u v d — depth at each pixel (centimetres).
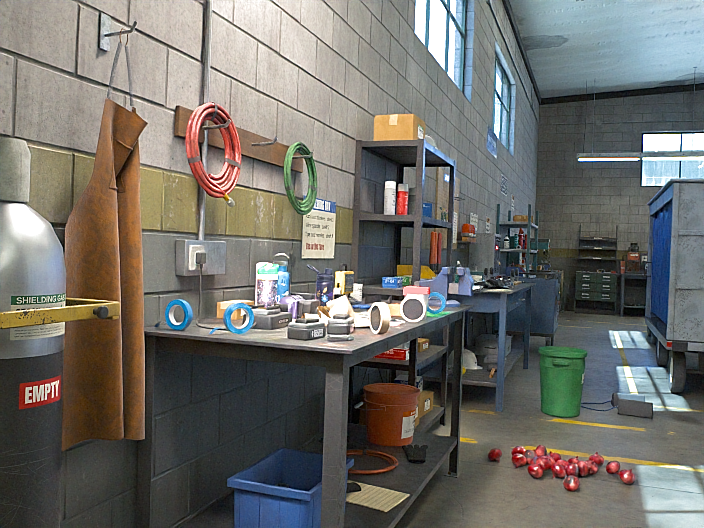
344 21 361.2
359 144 382.9
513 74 1059.8
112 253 180.4
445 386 453.2
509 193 1068.7
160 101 212.2
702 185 551.2
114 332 180.5
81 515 186.1
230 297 258.7
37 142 166.6
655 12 999.3
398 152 414.5
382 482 279.4
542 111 1522.7
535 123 1454.6
